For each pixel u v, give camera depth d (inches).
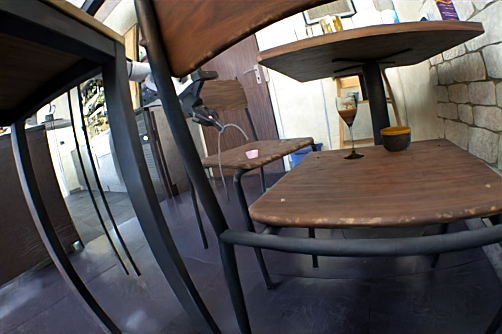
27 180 9.37
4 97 6.13
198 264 33.30
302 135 75.29
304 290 22.86
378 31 14.27
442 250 4.77
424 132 41.55
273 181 71.93
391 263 21.74
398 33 13.59
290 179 14.84
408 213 6.58
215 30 6.42
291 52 18.36
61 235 35.07
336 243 7.36
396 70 54.11
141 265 34.16
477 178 6.14
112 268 32.99
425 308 12.37
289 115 75.58
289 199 11.46
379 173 11.46
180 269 10.79
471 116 18.06
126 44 68.55
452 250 4.54
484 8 7.55
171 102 8.50
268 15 5.12
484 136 15.06
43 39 3.92
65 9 4.20
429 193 7.21
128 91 9.50
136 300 24.08
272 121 76.88
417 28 12.38
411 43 16.54
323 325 16.48
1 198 21.20
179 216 57.38
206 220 51.69
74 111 142.99
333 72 34.66
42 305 17.33
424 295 14.07
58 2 3.71
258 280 26.94
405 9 30.88
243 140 84.32
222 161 28.46
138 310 21.88
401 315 13.37
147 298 24.71
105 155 100.30
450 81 22.58
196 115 24.54
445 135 28.69
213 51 6.89
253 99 77.96
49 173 35.28
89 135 157.32
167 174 76.21
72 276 11.06
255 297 23.56
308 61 23.30
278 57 19.53
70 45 5.33
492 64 10.20
